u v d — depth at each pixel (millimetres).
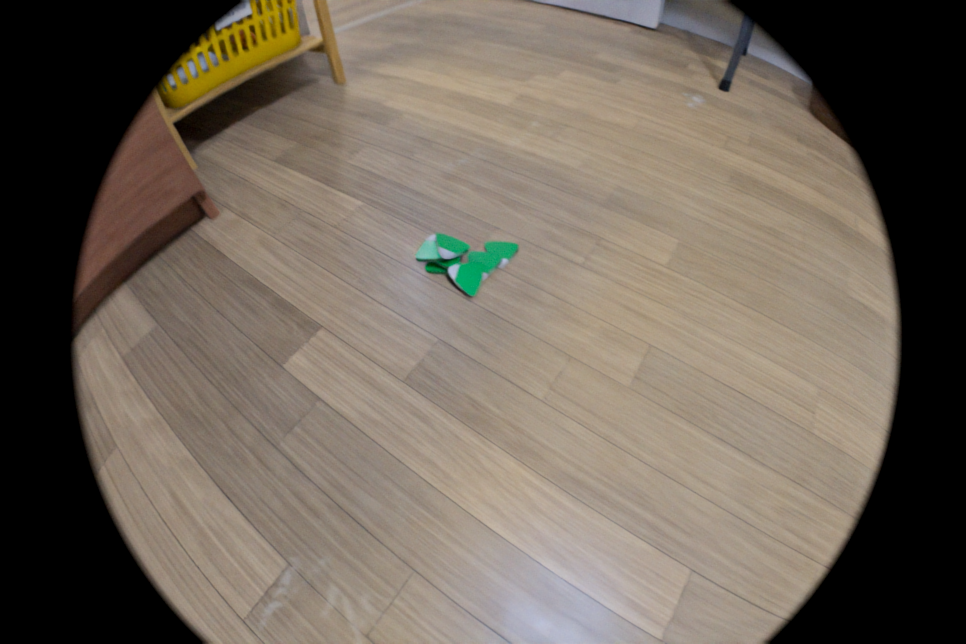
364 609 295
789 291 485
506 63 905
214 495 344
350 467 363
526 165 639
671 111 769
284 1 641
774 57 1037
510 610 296
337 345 441
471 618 293
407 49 979
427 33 1061
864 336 443
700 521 331
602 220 560
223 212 586
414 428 385
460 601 300
